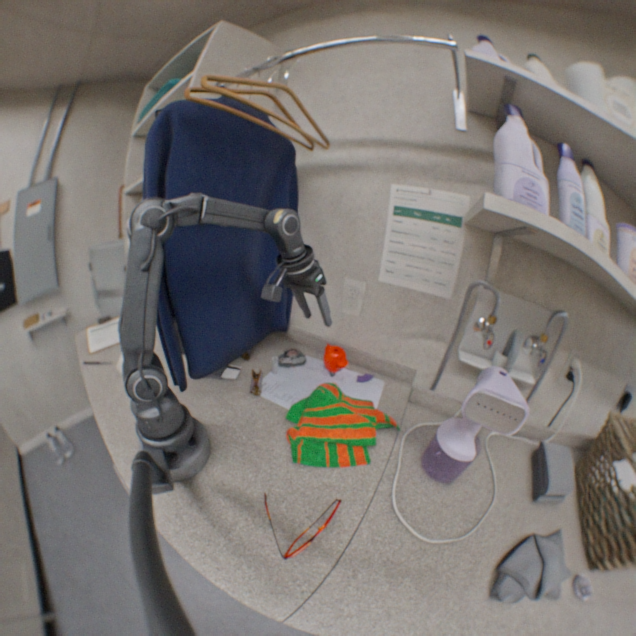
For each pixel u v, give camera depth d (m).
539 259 0.355
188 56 0.340
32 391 0.611
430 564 0.170
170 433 0.297
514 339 0.396
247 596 0.129
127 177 0.664
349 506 0.306
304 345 0.827
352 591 0.149
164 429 0.286
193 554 0.180
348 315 0.716
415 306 0.590
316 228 0.681
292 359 0.734
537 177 0.189
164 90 0.385
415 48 0.262
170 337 0.398
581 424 0.282
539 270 0.363
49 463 0.502
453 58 0.147
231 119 0.346
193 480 0.315
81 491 0.541
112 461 0.887
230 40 0.273
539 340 0.394
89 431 0.997
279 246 0.356
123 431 0.362
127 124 0.796
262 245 0.594
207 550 0.196
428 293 0.559
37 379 0.676
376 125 0.470
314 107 0.532
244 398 0.545
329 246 0.678
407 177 0.488
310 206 0.667
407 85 0.365
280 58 0.272
